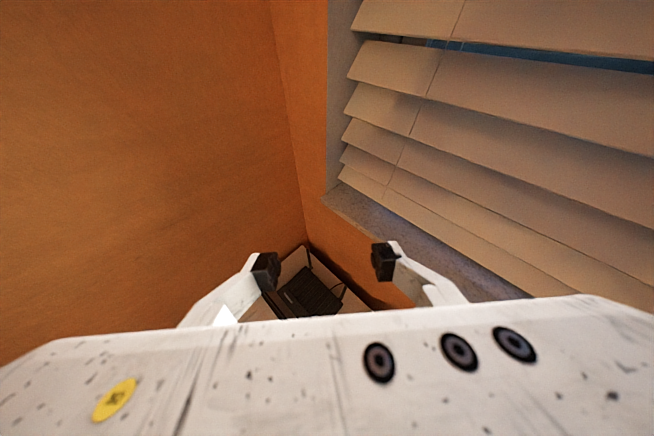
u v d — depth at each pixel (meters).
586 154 0.142
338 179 0.393
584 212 0.161
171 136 0.210
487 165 0.173
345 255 0.522
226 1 0.182
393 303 0.480
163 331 0.051
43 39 0.126
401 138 0.242
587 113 0.123
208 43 0.190
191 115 0.213
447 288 0.063
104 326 0.281
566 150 0.148
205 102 0.216
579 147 0.144
